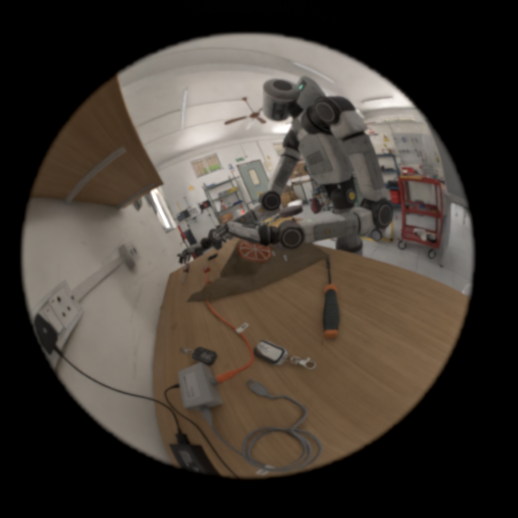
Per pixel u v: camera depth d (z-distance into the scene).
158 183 0.512
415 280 0.140
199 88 0.882
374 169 0.225
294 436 0.052
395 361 0.072
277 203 0.626
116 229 0.391
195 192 3.647
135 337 0.244
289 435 0.056
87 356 0.070
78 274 0.141
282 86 0.197
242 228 0.382
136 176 0.324
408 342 0.076
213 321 0.316
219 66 0.442
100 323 0.154
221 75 0.595
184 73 0.373
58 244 0.087
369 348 0.120
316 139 0.323
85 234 0.196
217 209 4.031
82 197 0.168
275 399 0.118
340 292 0.243
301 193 4.593
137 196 0.492
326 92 1.045
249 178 4.168
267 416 0.095
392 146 1.060
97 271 0.206
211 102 1.372
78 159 0.064
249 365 0.176
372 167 0.224
